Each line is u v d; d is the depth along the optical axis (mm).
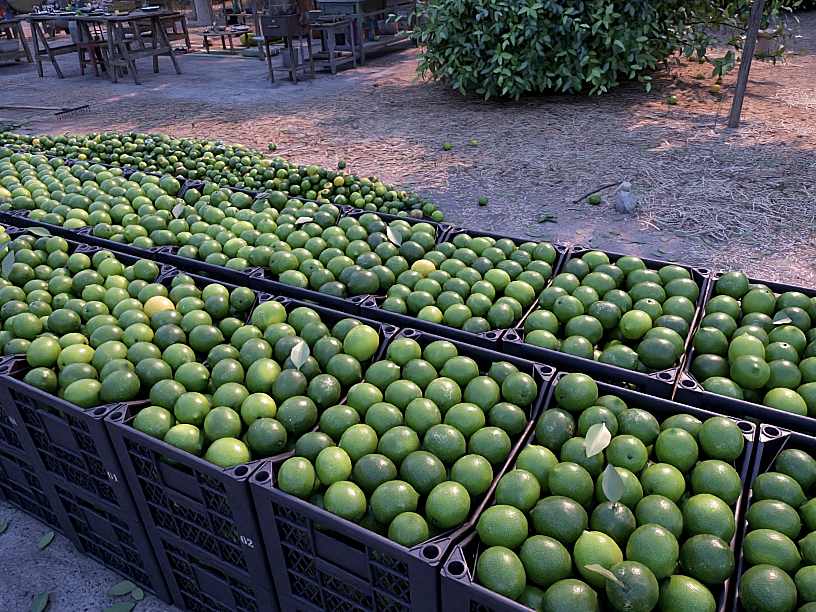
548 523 941
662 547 863
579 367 1309
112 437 1225
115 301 1641
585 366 1301
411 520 943
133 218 1992
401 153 4576
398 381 1243
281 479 1032
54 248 1926
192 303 1565
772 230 3148
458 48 5448
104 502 1396
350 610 1098
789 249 2965
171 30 12265
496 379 1279
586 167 4116
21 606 1529
